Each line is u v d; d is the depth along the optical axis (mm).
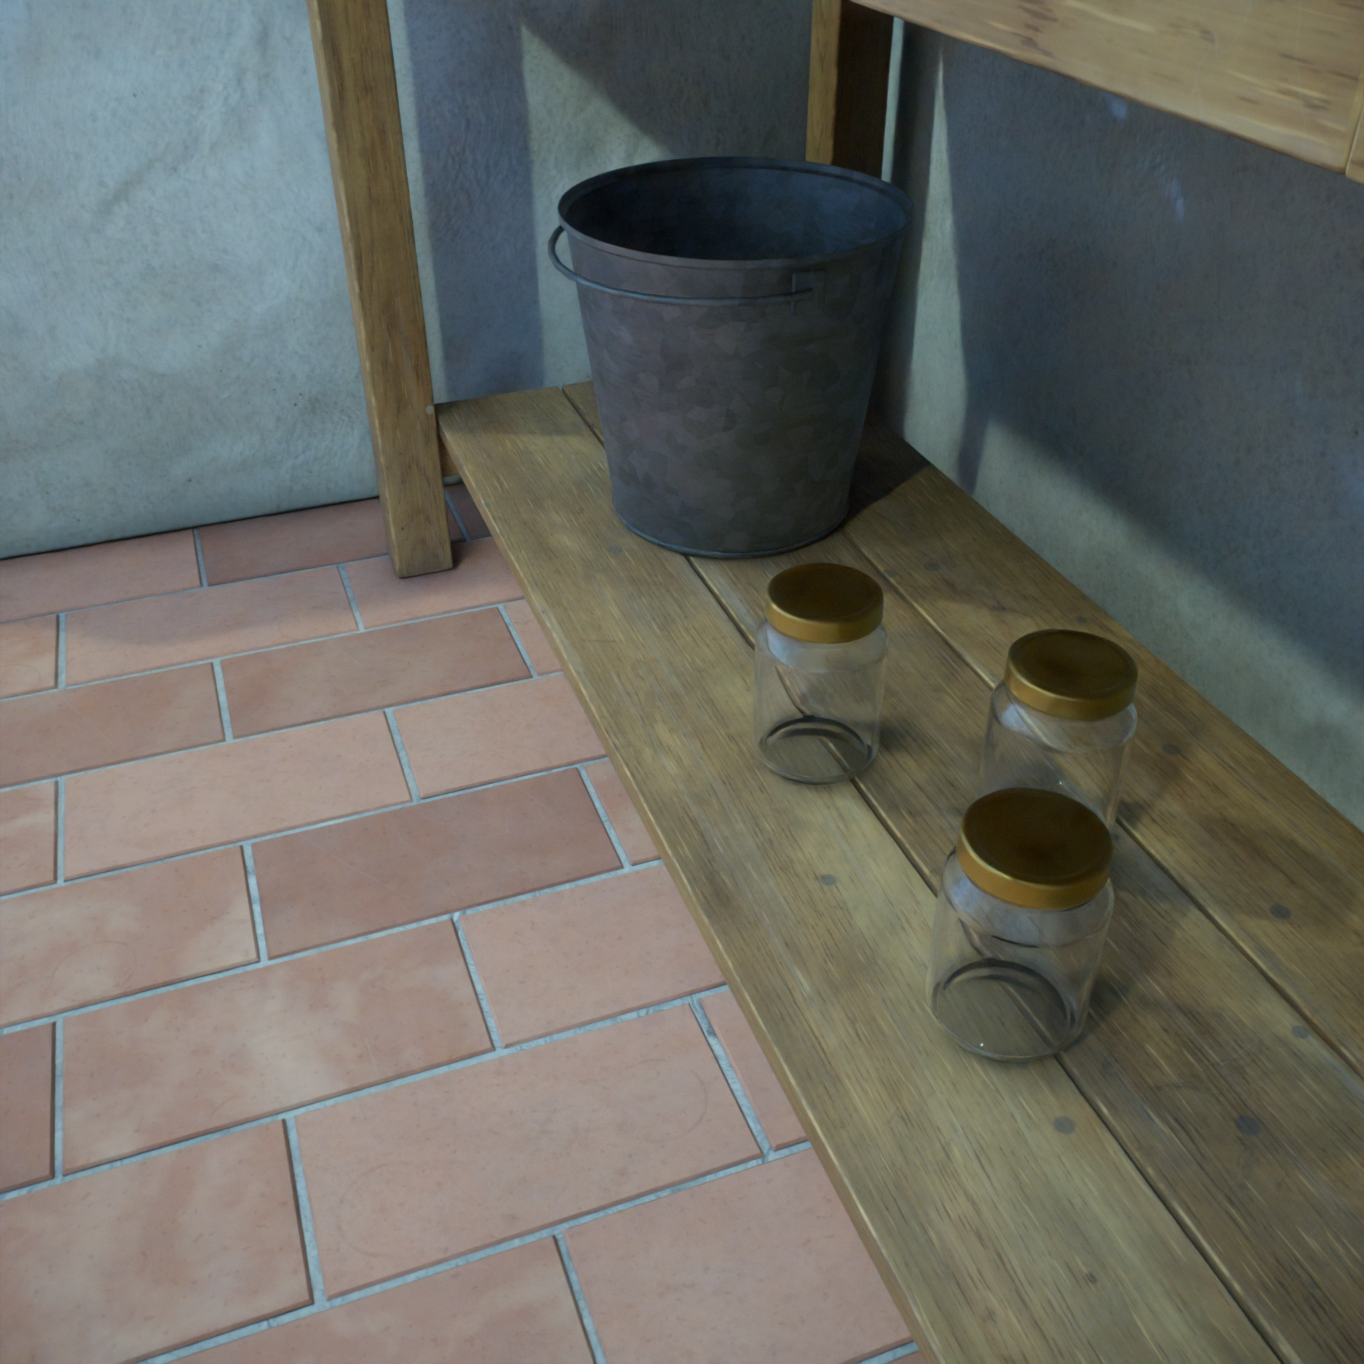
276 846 1088
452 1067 912
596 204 1119
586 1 1360
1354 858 826
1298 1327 585
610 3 1369
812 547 1137
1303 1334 582
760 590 1081
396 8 1303
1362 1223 625
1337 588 955
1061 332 1197
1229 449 1028
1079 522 1231
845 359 1033
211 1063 911
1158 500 1119
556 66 1384
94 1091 893
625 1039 929
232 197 1342
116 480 1454
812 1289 780
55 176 1278
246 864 1075
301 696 1256
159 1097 889
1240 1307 600
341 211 1224
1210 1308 592
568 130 1423
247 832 1102
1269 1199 635
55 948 998
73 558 1464
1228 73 198
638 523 1140
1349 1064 705
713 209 1182
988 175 1255
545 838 1096
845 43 1283
